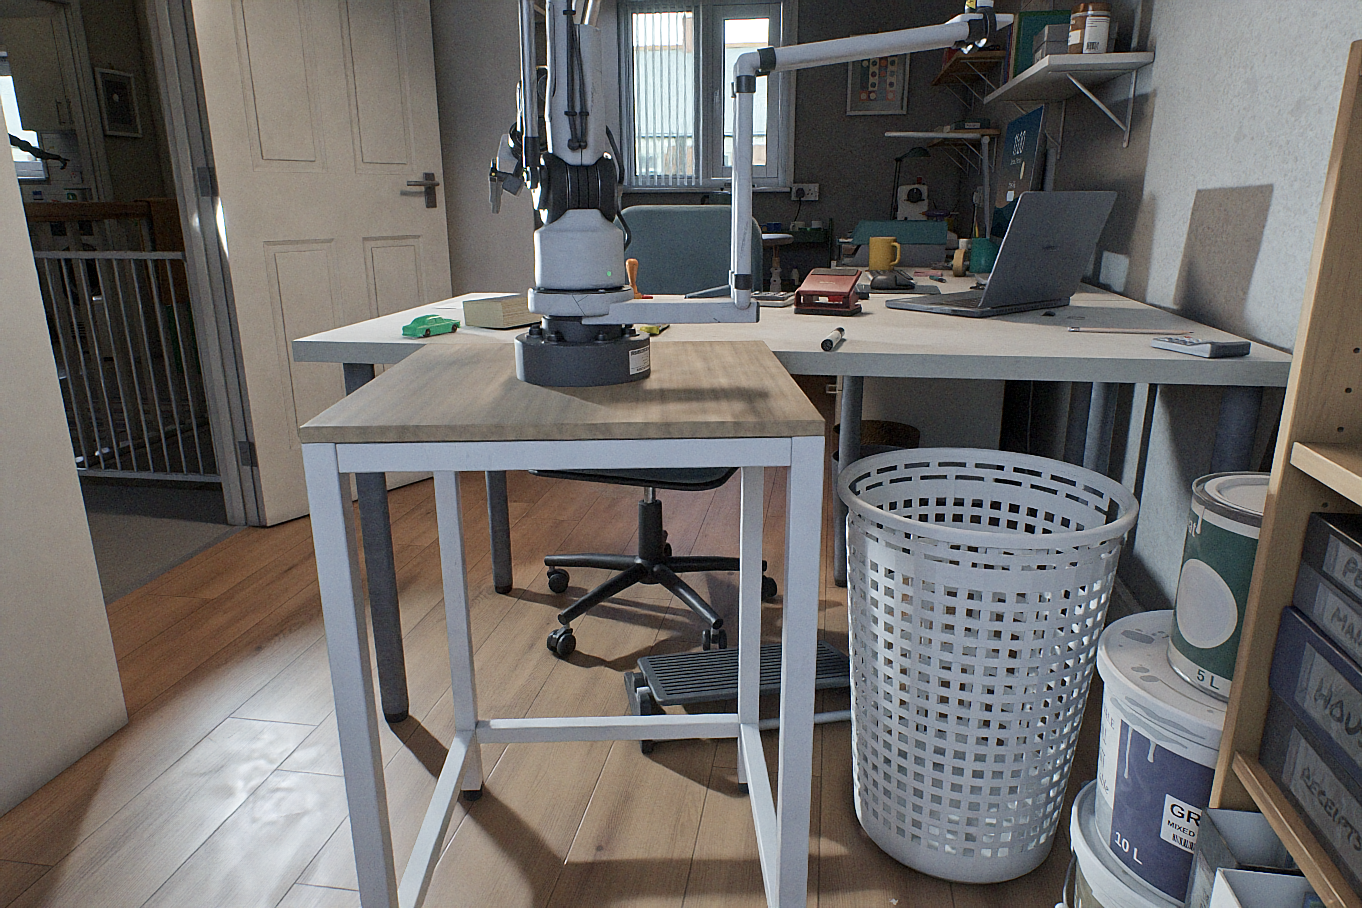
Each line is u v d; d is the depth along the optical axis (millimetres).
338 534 848
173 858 1343
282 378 2646
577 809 1446
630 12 5024
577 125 946
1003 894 1265
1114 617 1991
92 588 1596
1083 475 1332
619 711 1721
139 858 1343
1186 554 943
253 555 2485
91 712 1604
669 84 5067
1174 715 883
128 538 2615
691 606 1955
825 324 1580
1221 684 904
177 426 2920
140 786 1508
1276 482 739
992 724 1176
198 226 2457
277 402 2643
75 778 1530
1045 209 1593
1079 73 2111
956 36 939
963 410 2744
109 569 2396
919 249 2827
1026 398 3040
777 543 2552
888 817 1307
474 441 833
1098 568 1133
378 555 1588
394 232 2871
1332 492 730
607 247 983
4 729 1433
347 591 864
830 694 1776
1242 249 1480
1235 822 812
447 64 3098
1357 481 634
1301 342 709
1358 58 646
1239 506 878
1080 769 1540
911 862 1299
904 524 1129
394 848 1361
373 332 1513
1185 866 922
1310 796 700
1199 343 1269
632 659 1915
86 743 1596
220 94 2374
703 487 1797
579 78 928
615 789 1494
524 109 909
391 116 2797
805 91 4879
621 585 2029
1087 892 1043
